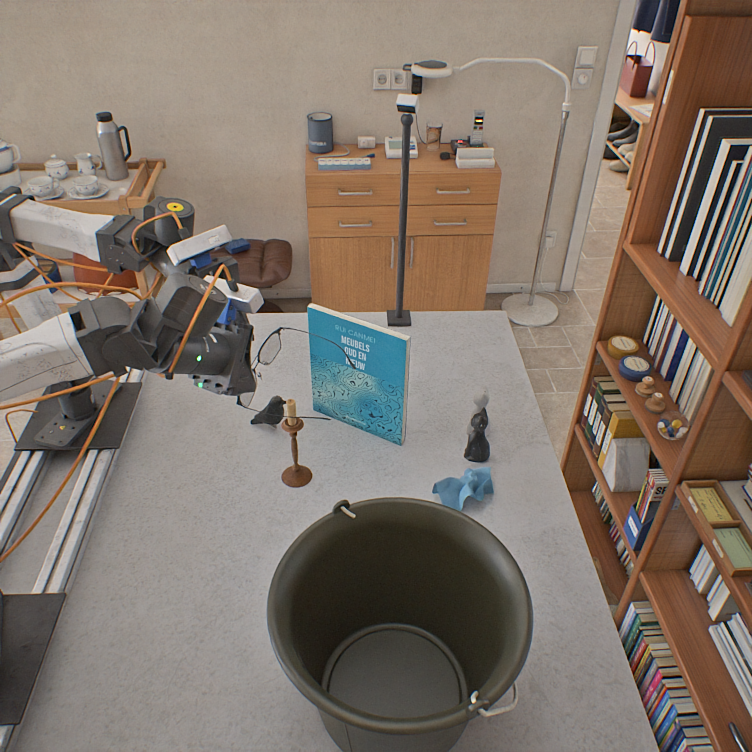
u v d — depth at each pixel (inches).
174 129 113.87
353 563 38.22
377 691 38.21
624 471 75.39
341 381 53.40
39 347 28.70
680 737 62.23
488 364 62.56
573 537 47.18
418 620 41.17
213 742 36.15
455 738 34.47
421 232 114.22
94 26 103.52
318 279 118.40
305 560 35.10
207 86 110.03
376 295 121.28
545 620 42.12
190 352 32.43
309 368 61.65
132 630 41.15
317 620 37.43
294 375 60.82
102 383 56.02
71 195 104.78
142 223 38.47
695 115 60.88
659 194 65.43
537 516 48.59
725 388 53.54
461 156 110.07
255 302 34.63
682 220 63.11
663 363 71.94
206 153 116.75
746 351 51.32
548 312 131.11
